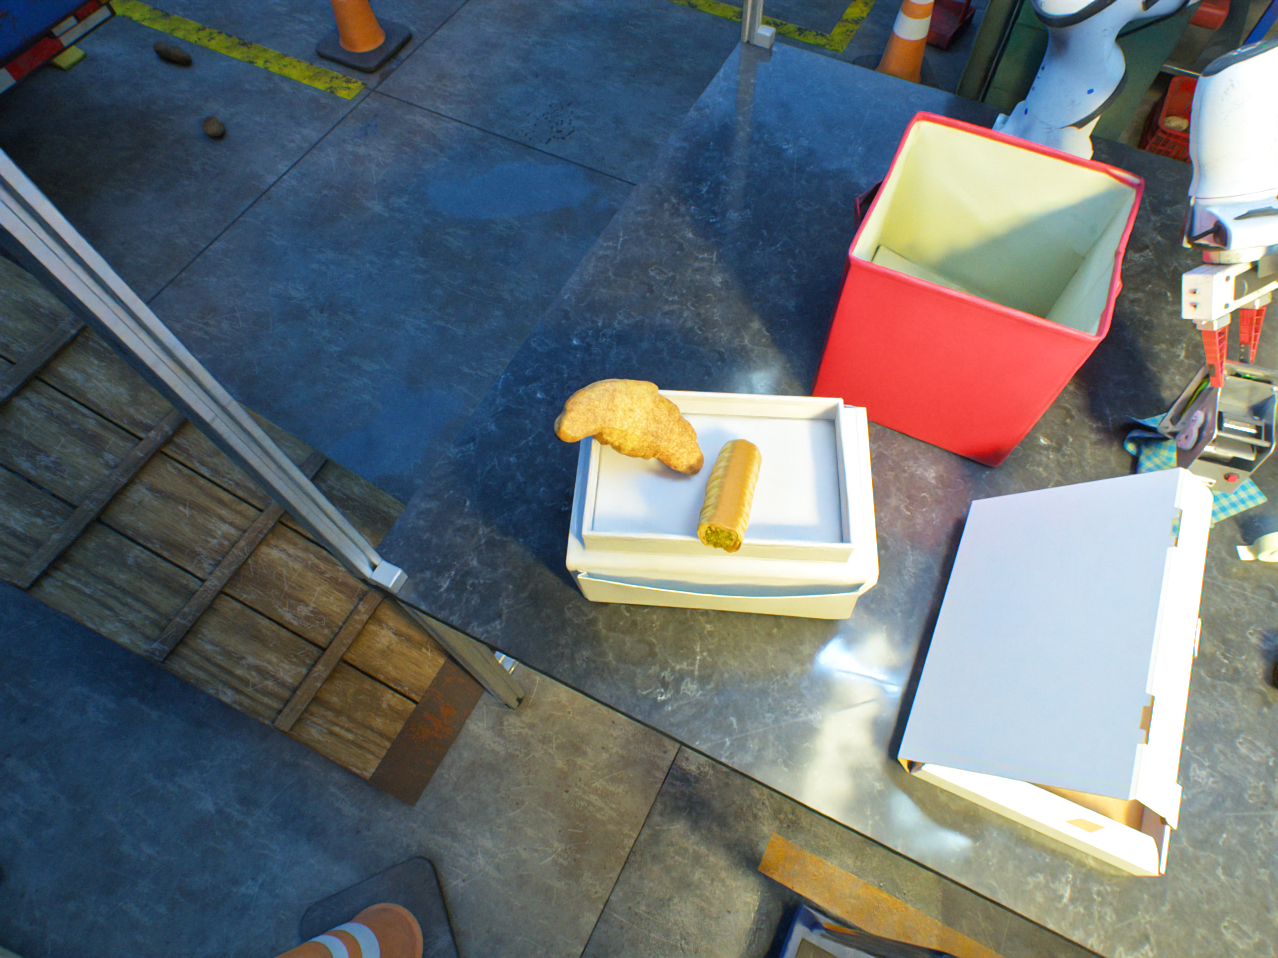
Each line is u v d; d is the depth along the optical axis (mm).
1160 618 682
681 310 1149
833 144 1319
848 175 1284
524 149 2529
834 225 1230
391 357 2136
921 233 1076
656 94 2660
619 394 747
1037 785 840
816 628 923
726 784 1624
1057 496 854
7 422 1526
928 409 977
